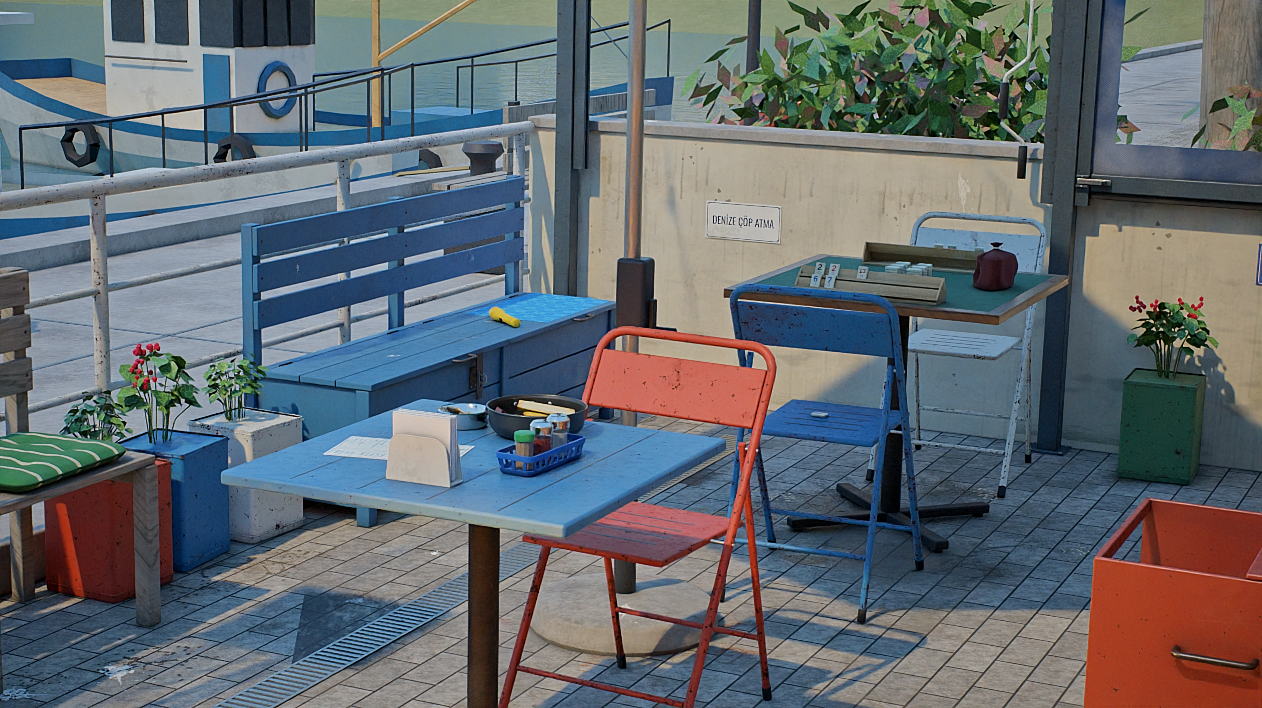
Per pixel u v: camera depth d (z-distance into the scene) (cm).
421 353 620.9
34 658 472.7
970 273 604.4
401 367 599.5
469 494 347.8
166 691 453.5
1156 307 663.9
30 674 462.4
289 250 629.5
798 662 481.0
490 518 336.5
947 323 711.3
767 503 560.2
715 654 485.2
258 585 529.6
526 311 696.7
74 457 469.6
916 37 798.2
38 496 454.4
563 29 745.0
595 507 341.7
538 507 340.7
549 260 776.2
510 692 433.6
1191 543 355.8
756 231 736.5
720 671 473.8
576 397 702.4
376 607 514.0
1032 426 704.4
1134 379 658.7
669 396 440.1
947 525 600.4
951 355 631.3
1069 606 527.8
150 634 490.5
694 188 744.6
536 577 439.2
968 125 793.3
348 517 594.3
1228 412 674.5
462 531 582.6
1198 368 676.2
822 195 723.4
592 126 756.7
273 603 515.4
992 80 797.1
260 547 562.9
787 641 495.6
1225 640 314.8
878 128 817.2
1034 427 704.1
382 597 522.0
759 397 430.7
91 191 540.8
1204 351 674.4
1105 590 321.7
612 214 761.1
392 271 652.9
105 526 508.5
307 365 599.3
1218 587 313.9
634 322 485.2
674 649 484.7
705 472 655.2
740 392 432.9
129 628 494.5
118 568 511.3
